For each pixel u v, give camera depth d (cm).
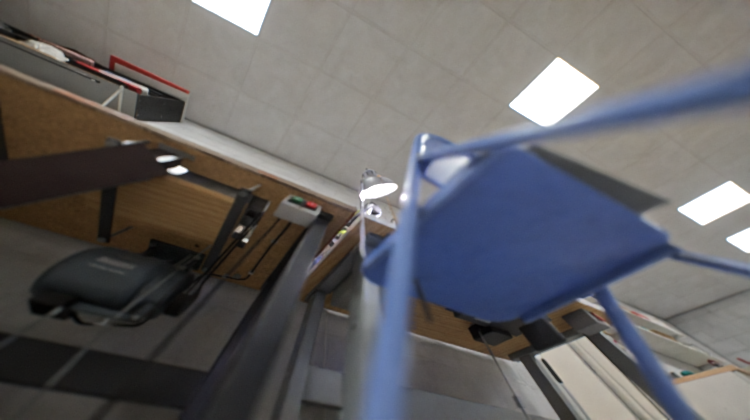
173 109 199.5
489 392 90.1
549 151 28.1
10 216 67.0
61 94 48.5
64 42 200.7
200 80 215.2
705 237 308.1
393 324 17.5
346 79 212.3
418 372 83.9
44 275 42.3
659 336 211.4
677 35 189.5
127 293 45.5
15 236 65.2
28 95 48.4
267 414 54.6
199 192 52.6
